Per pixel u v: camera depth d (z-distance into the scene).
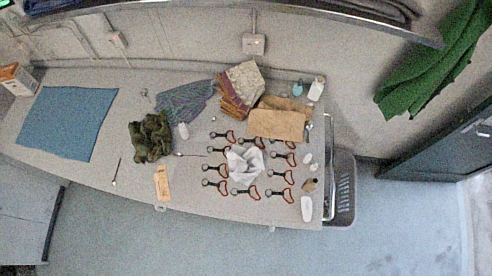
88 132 0.868
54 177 1.441
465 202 1.552
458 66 0.537
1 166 0.925
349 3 0.377
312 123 0.894
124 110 0.925
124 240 1.450
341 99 1.084
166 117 0.873
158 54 0.964
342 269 1.381
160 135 0.821
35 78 1.049
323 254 1.438
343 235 1.497
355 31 0.706
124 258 1.386
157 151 0.792
